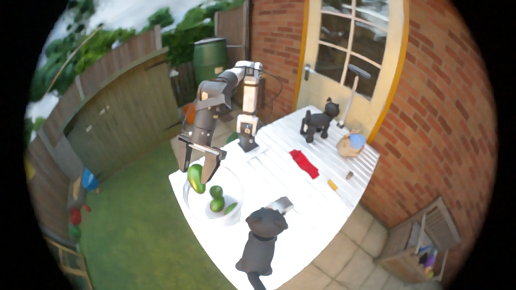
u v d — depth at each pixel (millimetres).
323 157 762
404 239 477
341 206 548
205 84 305
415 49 258
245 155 738
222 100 294
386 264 488
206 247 412
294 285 689
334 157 763
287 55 1249
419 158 535
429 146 422
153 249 766
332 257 859
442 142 282
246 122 666
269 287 306
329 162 737
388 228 903
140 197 1162
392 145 772
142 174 1398
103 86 629
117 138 1145
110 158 1124
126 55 1089
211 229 474
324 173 688
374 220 1052
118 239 622
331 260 836
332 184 613
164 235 931
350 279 601
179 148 340
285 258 398
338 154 779
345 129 956
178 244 904
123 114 1098
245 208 568
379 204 1015
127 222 860
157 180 1381
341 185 630
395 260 394
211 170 319
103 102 758
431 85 269
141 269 502
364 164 722
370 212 1140
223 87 299
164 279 542
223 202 528
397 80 535
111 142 1074
